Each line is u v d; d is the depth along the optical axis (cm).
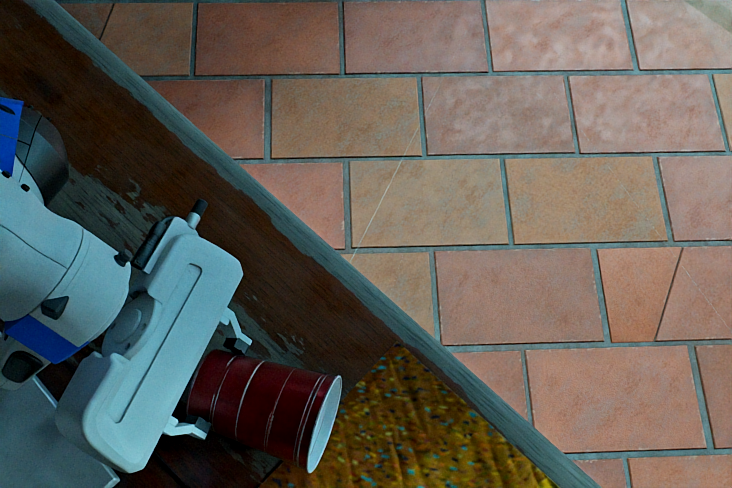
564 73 178.2
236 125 169.7
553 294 158.0
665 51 181.0
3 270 48.7
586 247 162.4
